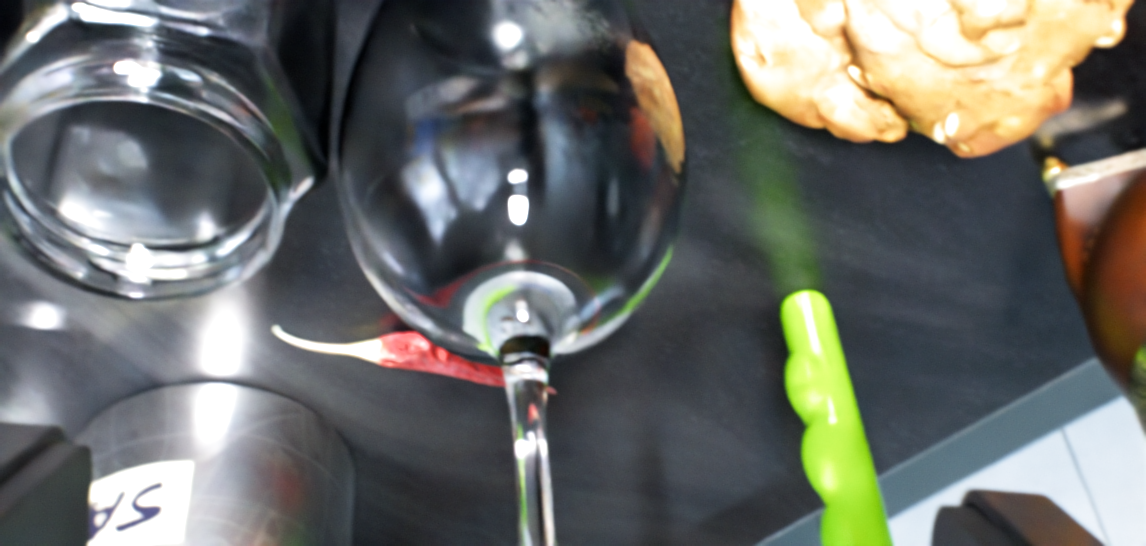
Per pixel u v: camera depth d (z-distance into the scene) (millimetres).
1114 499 1721
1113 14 396
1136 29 431
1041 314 513
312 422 516
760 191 464
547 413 532
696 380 525
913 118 419
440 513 569
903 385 534
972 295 504
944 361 527
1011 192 472
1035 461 1817
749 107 440
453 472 552
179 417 495
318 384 513
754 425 545
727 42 423
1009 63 398
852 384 532
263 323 490
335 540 499
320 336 496
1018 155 461
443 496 562
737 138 448
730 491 572
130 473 482
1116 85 444
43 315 481
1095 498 1738
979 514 106
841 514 432
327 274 476
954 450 1908
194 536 463
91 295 476
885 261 490
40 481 96
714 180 459
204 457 484
